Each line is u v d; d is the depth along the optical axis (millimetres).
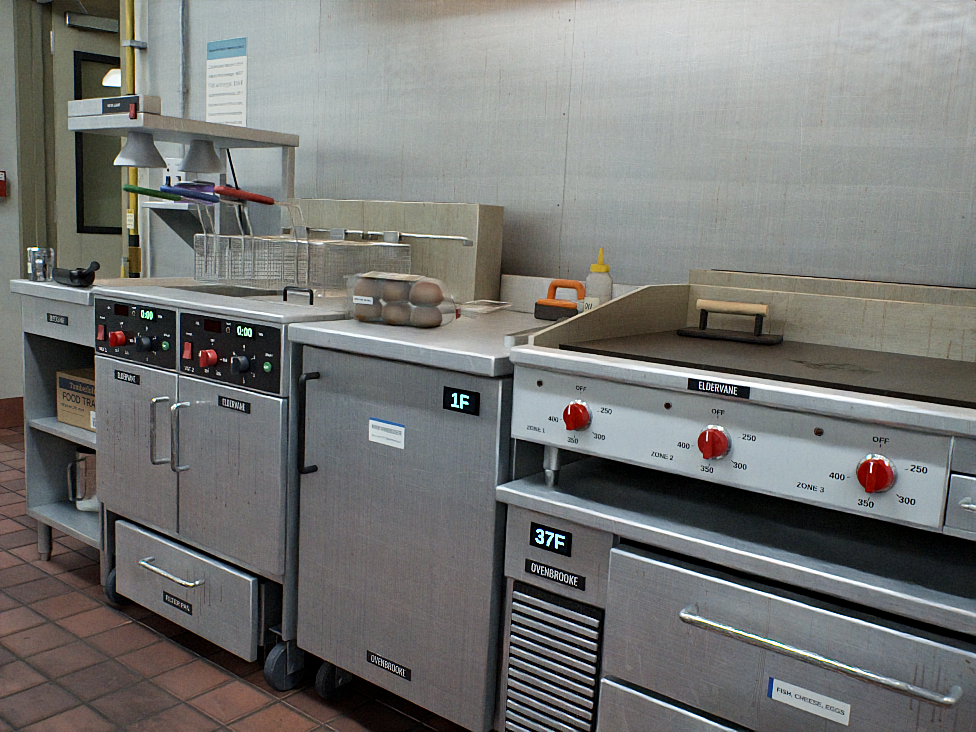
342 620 2016
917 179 1998
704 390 1398
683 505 1610
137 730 2001
